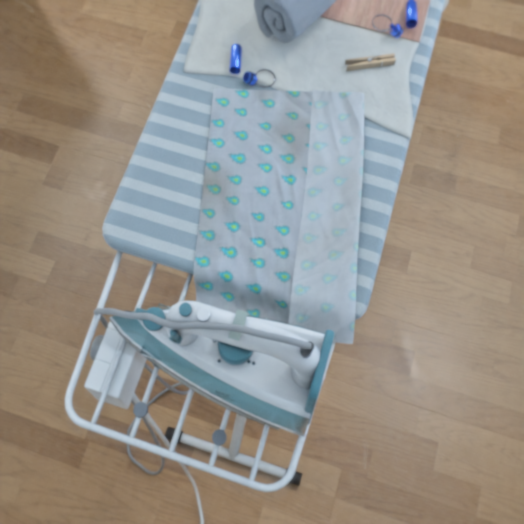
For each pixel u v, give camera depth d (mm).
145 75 2045
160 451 761
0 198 1887
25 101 2012
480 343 1715
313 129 895
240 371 722
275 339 639
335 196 856
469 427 1635
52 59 2071
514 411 1649
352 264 814
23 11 2144
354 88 920
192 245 834
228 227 841
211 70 934
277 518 1559
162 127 900
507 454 1610
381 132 894
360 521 1555
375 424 1640
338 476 1594
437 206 1866
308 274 815
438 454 1611
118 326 792
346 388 1674
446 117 1978
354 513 1562
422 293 1768
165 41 2094
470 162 1919
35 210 1871
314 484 1587
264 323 673
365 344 1716
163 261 831
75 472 1602
